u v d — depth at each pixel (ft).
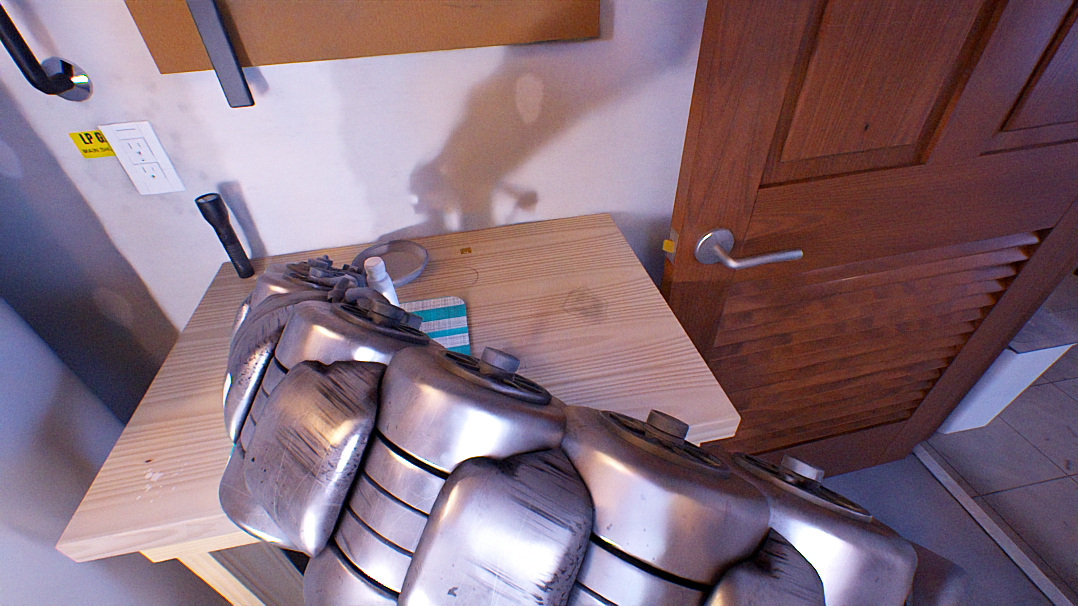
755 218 2.401
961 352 3.694
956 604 0.612
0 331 1.954
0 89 2.141
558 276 2.576
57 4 1.997
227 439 1.836
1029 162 2.579
